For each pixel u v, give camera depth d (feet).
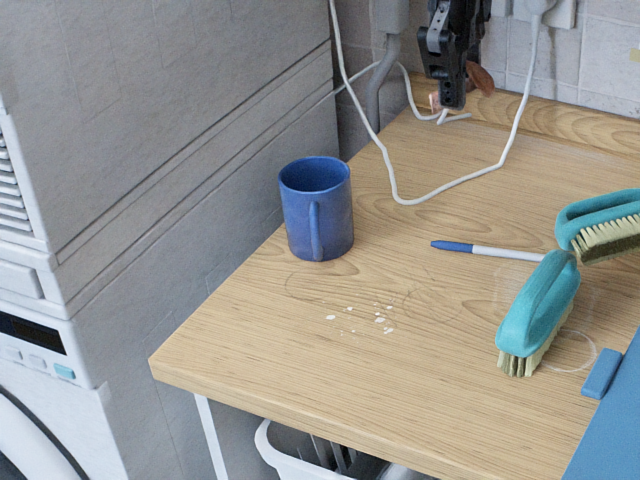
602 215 3.526
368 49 4.327
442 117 4.171
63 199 2.919
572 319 3.362
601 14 3.754
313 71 4.043
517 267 3.557
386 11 3.873
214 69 3.403
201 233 3.710
